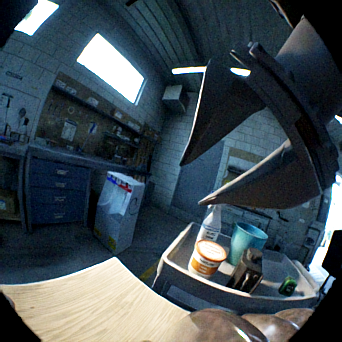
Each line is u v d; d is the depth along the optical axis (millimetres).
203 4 622
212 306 645
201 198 2638
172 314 144
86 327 56
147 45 1768
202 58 1757
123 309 130
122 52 1618
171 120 3285
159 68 2451
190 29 1171
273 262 352
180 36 1385
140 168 2066
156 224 2233
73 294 105
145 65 2146
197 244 347
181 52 1779
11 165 567
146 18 1079
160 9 864
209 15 786
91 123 1601
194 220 2642
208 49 1484
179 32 1299
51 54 590
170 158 3151
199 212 2614
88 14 602
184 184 2887
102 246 1118
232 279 237
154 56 2081
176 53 1859
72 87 1113
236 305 158
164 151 3269
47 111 903
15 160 623
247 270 205
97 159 1464
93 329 59
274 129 1880
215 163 2576
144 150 2953
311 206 872
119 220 1154
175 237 1946
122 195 1338
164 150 3273
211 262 276
